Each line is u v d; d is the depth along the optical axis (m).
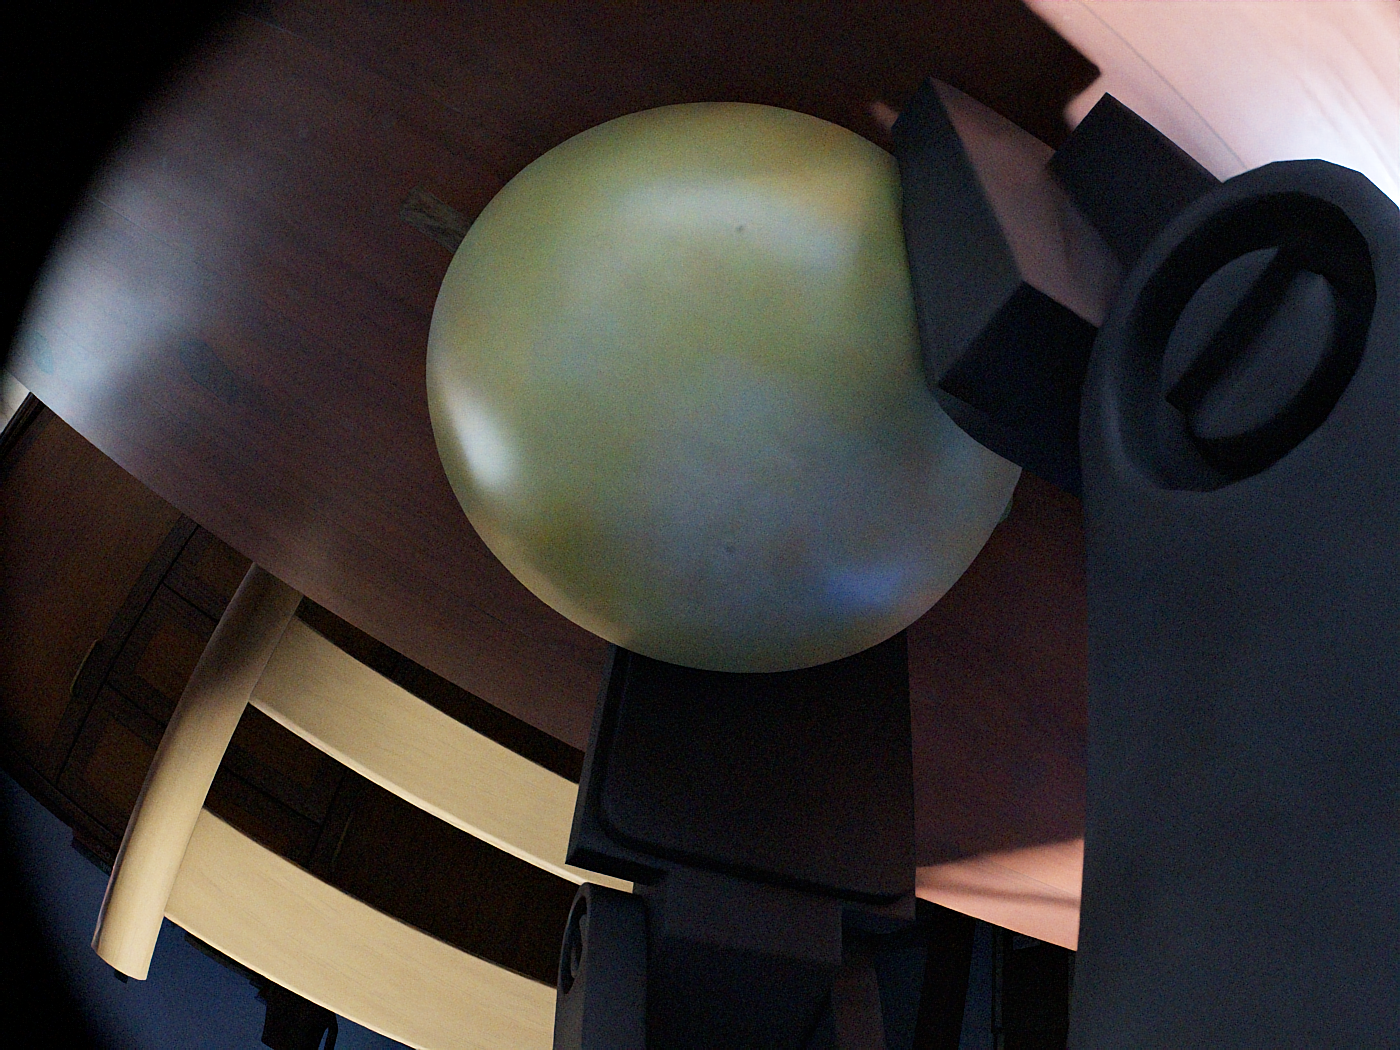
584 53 0.058
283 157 0.066
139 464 0.122
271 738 1.046
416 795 0.325
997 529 0.100
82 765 0.776
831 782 0.072
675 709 0.068
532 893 1.234
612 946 0.057
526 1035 0.317
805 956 0.062
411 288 0.082
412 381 0.095
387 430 0.103
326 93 0.059
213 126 0.060
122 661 0.893
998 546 0.102
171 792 0.232
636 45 0.057
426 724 0.342
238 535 0.136
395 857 1.109
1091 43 0.051
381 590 0.140
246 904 0.254
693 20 0.055
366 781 1.133
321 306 0.085
